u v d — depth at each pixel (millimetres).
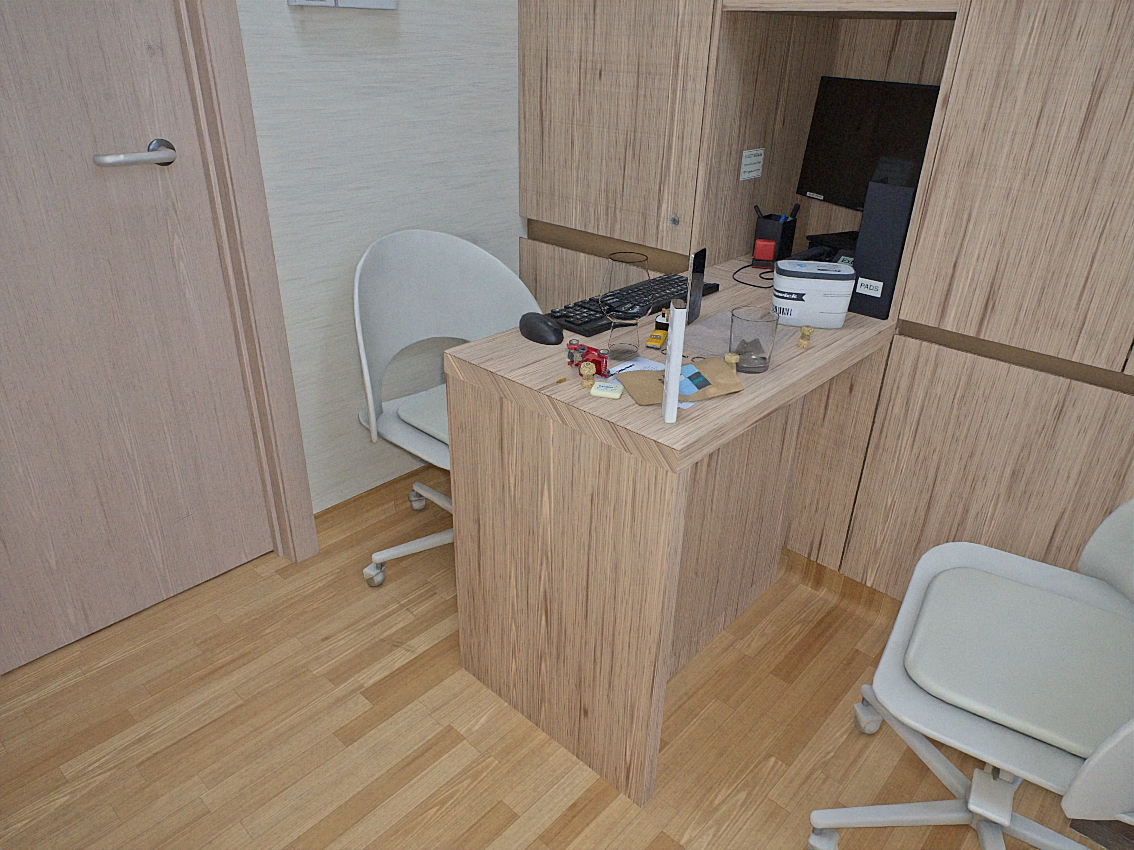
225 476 1856
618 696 1327
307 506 1958
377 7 1638
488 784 1425
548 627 1405
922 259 1480
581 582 1294
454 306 1970
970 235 1409
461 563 1543
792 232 1951
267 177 1618
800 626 1831
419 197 1918
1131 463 1351
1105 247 1276
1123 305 1285
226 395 1790
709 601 1697
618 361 1327
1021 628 1196
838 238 1970
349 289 1855
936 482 1604
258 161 1581
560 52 1905
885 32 1914
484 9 1880
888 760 1497
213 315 1706
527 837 1334
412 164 1872
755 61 1747
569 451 1207
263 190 1608
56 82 1360
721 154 1767
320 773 1437
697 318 1541
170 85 1495
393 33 1723
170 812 1358
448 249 1920
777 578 1992
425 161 1897
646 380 1231
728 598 1775
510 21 1949
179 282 1628
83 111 1404
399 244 1842
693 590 1612
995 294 1412
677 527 1128
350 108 1705
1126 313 1286
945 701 1074
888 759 1499
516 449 1298
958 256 1434
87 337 1531
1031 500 1486
